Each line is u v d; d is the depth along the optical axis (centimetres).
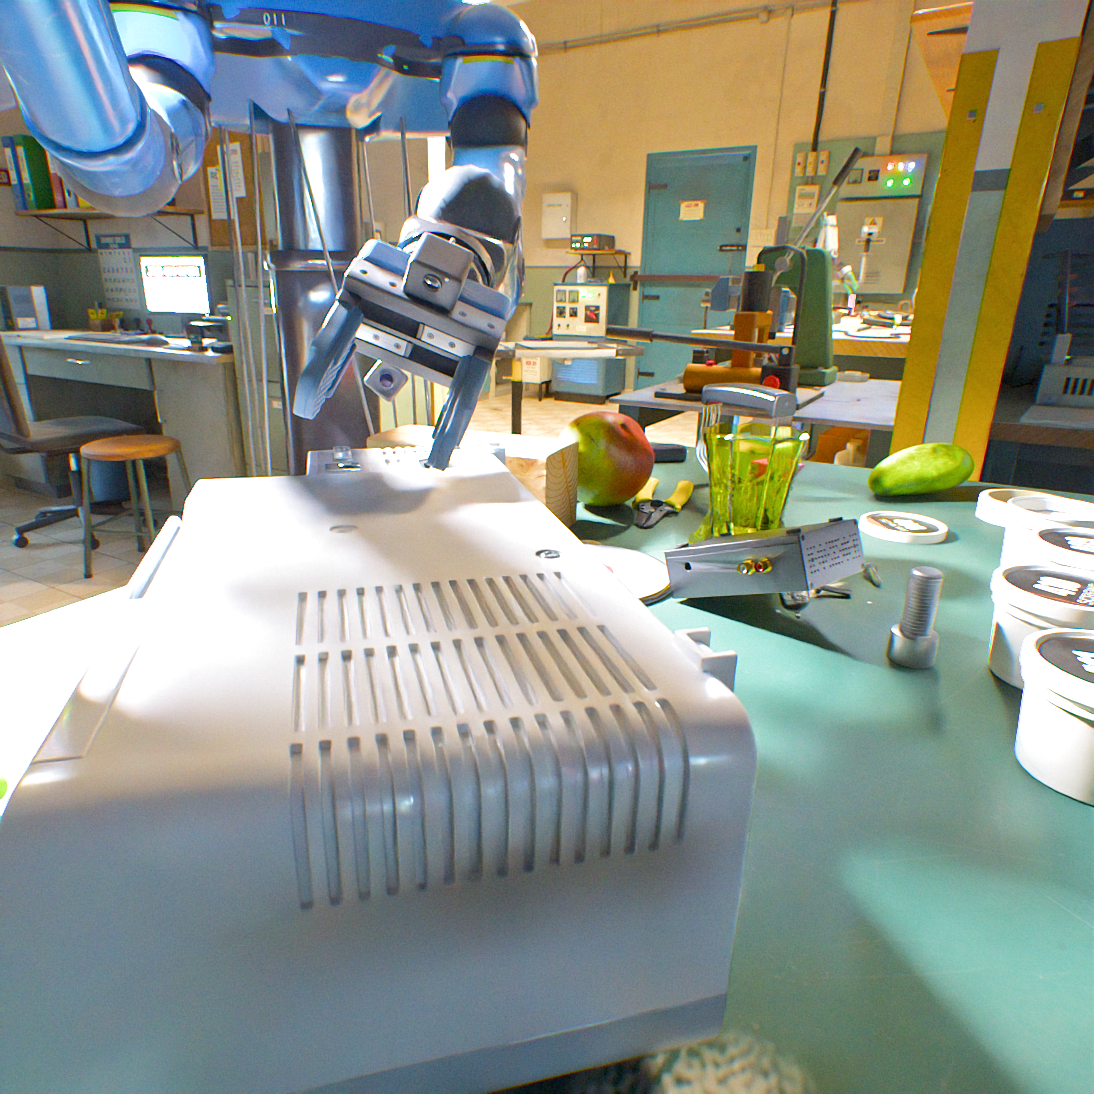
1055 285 198.9
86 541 276.6
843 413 155.0
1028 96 96.3
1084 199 499.2
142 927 17.1
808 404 165.3
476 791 18.6
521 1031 21.2
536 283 740.6
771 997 27.8
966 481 102.0
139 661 22.4
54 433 301.1
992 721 45.7
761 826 36.6
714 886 21.2
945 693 48.8
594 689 21.2
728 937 22.0
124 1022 17.8
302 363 122.9
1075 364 166.8
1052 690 38.4
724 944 22.0
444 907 19.1
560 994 21.1
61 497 383.7
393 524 35.3
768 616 59.8
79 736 18.7
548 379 717.3
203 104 92.1
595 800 19.1
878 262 571.1
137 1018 17.9
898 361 370.3
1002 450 150.9
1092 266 194.2
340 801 17.6
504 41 100.3
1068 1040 26.6
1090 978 28.9
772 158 602.4
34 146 365.6
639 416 170.6
